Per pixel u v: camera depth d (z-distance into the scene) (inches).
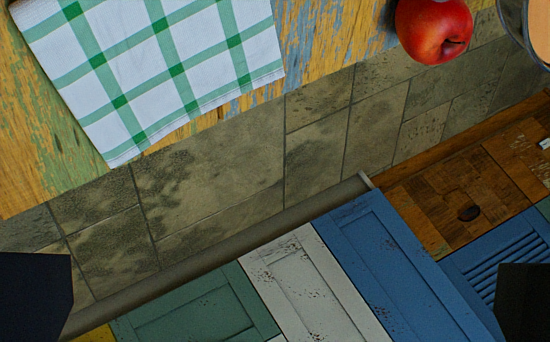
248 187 86.58
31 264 4.27
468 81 96.32
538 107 110.30
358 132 90.71
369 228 92.76
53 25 14.91
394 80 85.83
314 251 90.47
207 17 17.37
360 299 86.58
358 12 21.54
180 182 78.18
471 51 90.58
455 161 102.42
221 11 17.45
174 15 16.72
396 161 103.00
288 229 93.93
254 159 82.62
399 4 21.65
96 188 71.08
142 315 85.32
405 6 21.25
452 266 92.56
